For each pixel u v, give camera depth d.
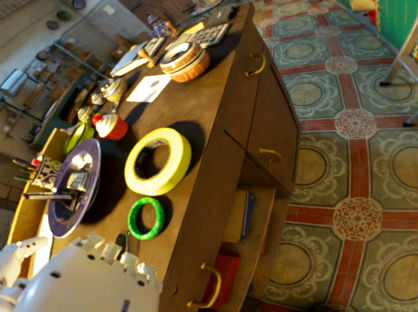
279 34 1.797
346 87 1.108
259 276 0.789
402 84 0.857
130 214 0.264
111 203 0.322
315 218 0.879
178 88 0.388
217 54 0.379
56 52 3.227
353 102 1.036
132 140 0.384
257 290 0.749
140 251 0.234
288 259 0.839
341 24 1.373
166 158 0.297
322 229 0.829
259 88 0.513
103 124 0.384
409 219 0.586
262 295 0.730
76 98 3.335
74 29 3.575
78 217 0.285
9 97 2.429
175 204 0.244
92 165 0.346
